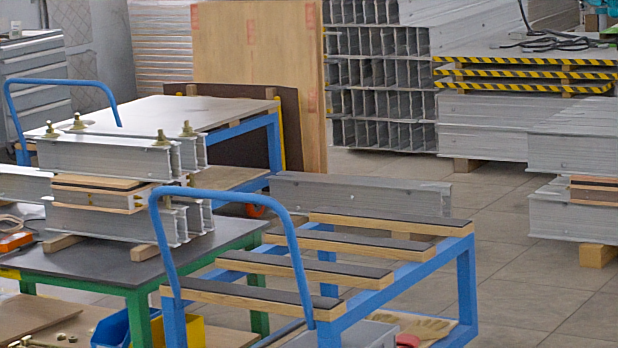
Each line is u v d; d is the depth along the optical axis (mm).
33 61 8597
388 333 3889
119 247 4235
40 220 4666
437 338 4097
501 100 7075
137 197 4040
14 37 8521
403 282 3780
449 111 7275
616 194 5309
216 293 3641
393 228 4259
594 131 5382
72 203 4175
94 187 4096
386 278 3686
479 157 7211
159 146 3991
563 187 5690
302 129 6966
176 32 9391
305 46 6865
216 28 7184
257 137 6928
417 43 7484
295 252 3363
